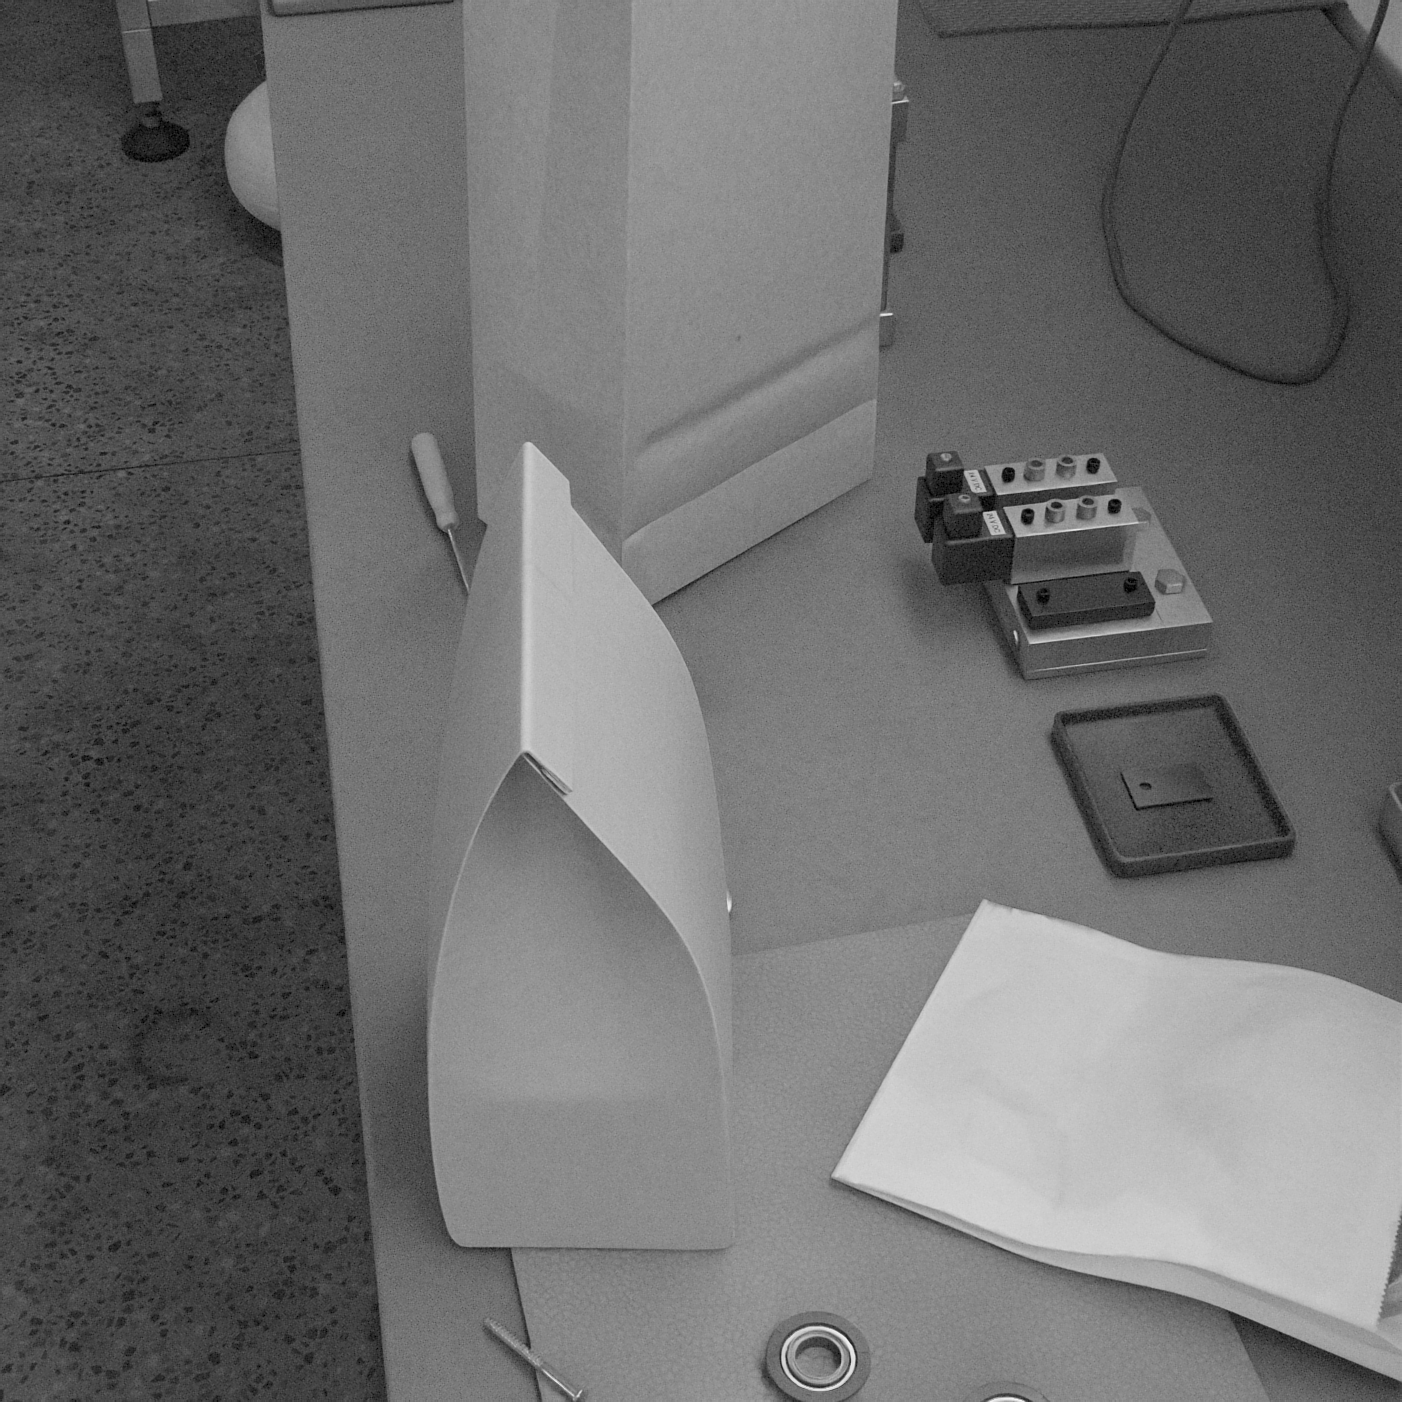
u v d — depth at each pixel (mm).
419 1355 844
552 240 1037
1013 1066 923
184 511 2547
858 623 1149
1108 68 1583
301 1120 1930
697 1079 806
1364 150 1499
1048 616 1104
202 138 3165
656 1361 837
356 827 1044
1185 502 1222
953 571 1121
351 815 1050
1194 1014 923
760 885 1017
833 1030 951
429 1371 839
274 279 2899
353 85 1567
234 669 2352
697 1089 809
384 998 970
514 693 717
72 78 3294
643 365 1054
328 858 2155
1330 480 1236
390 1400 832
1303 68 1583
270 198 2840
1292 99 1550
